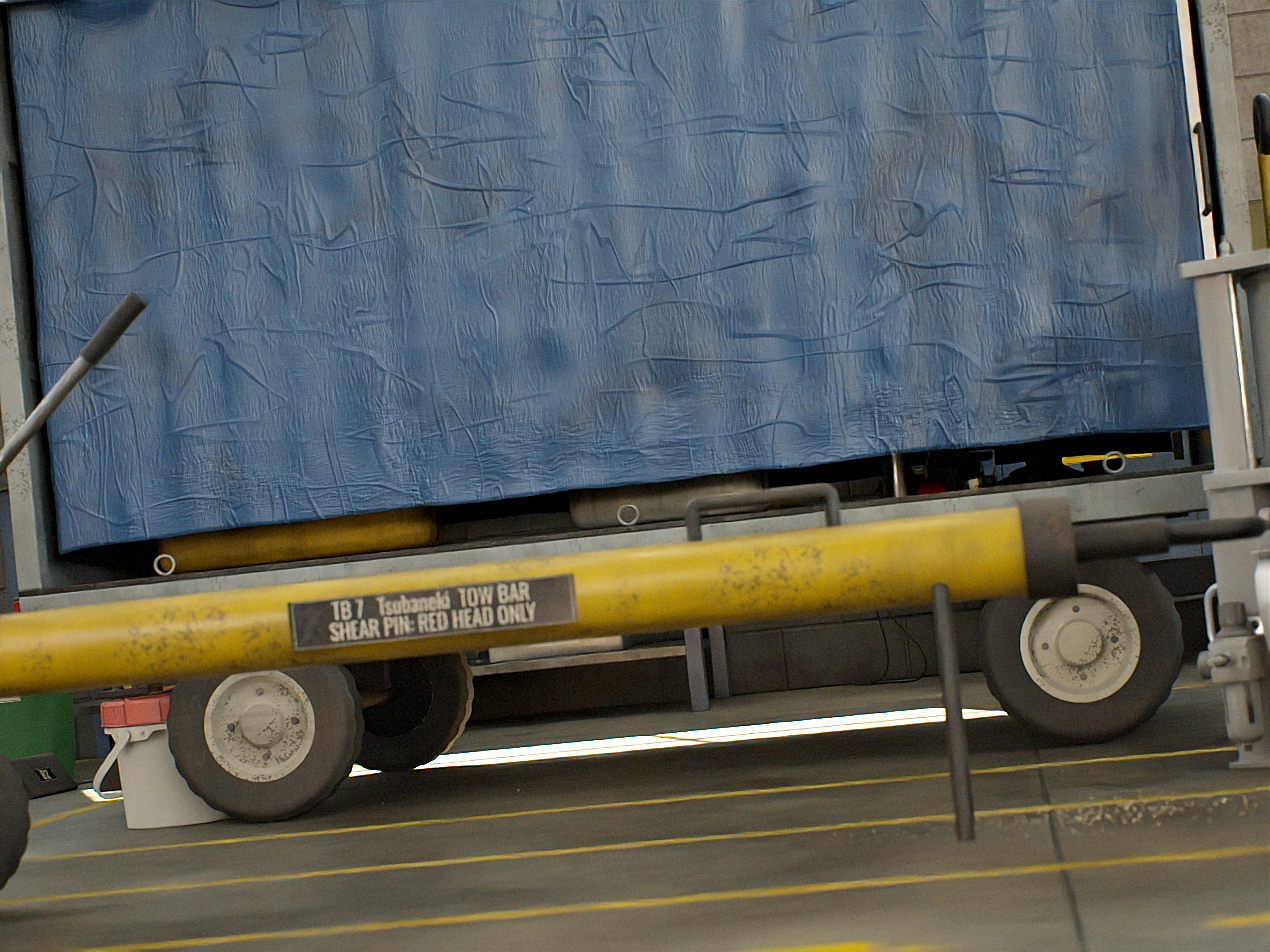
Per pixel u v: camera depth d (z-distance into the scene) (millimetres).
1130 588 4940
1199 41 5066
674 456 5002
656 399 5014
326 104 5105
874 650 8191
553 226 5040
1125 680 4941
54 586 5237
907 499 4883
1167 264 4877
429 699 6241
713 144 5011
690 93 5020
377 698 6045
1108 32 4898
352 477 5086
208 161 5142
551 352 5033
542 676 8341
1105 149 4899
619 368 5016
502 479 5039
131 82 5177
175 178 5156
